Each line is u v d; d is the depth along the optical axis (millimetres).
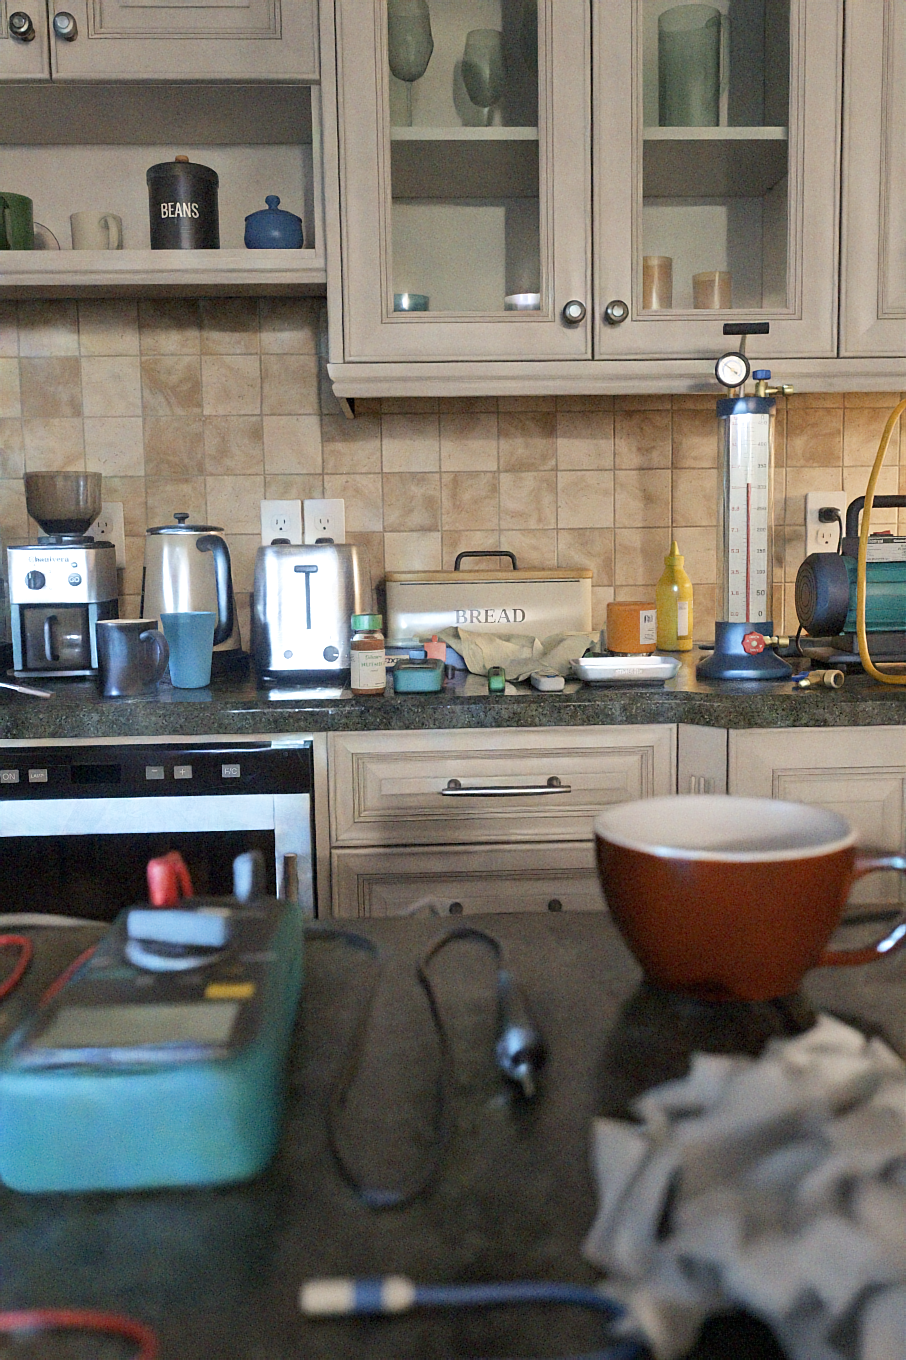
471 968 548
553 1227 341
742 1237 288
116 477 2078
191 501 2088
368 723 1490
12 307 2039
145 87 1763
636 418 2108
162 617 1613
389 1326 300
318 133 1774
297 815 1526
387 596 1948
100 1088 356
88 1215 351
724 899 473
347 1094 425
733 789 1496
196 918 448
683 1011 495
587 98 1717
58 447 2068
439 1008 493
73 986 423
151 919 452
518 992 483
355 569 1696
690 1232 277
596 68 1713
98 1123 356
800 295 1762
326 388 2078
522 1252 330
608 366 1760
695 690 1517
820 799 1511
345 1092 427
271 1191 363
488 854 1550
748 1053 454
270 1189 364
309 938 593
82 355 2053
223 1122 358
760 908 473
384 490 2102
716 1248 269
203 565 1803
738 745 1495
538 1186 363
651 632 1720
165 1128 357
